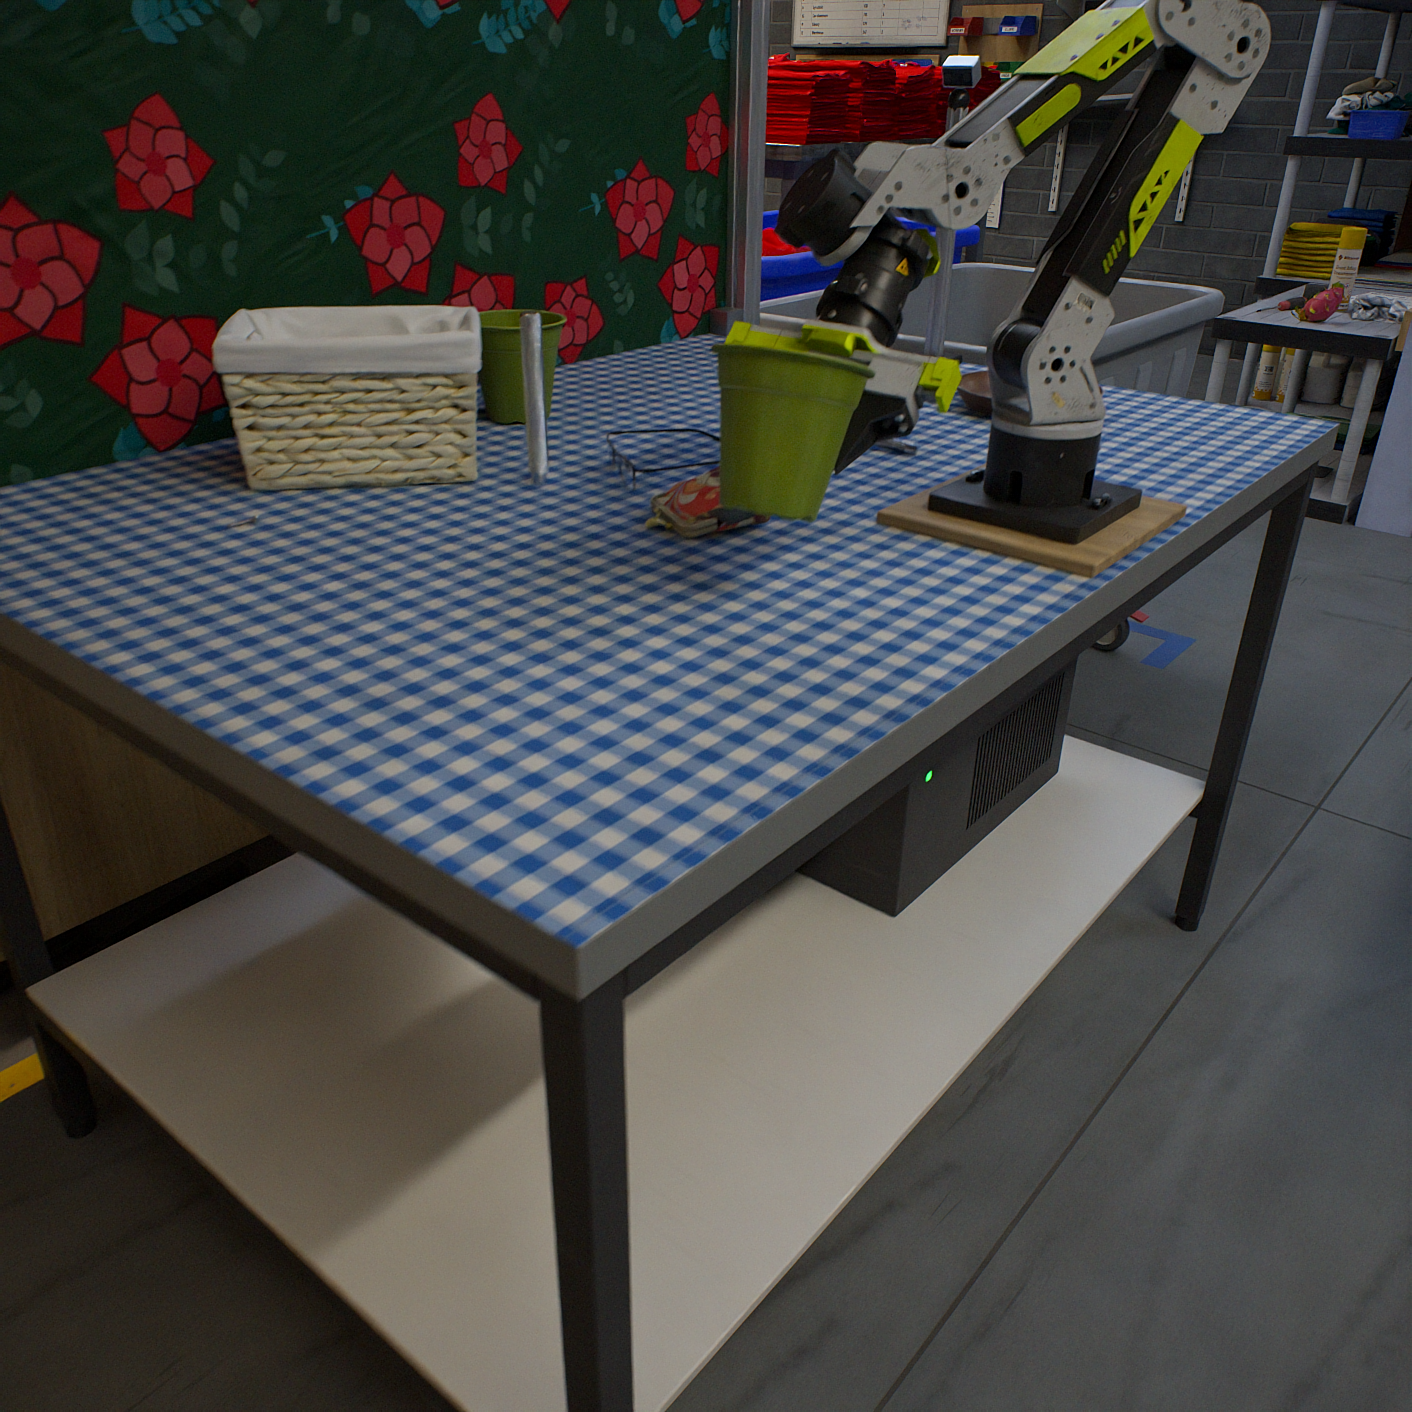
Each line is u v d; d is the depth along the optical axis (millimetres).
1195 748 2228
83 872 1459
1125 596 1004
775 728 738
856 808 755
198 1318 1188
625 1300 717
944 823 1425
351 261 1356
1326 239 4021
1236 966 1680
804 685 791
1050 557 982
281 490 1145
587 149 1570
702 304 1838
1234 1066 1509
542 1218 1026
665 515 1060
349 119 1302
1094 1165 1369
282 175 1263
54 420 1162
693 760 703
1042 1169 1363
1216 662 2560
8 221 1080
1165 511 1081
